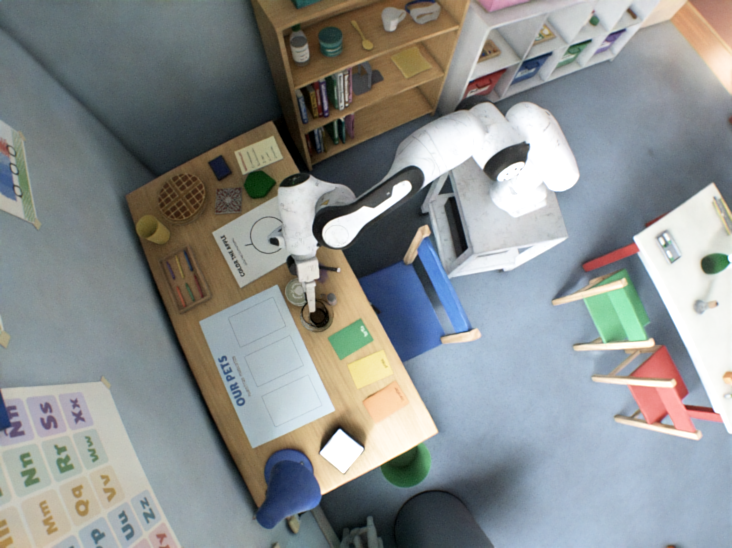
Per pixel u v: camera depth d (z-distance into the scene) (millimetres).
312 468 1097
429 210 1833
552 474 1762
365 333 1190
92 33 1027
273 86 1745
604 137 2155
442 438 1803
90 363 723
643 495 1727
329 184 861
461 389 1852
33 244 694
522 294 1950
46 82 1007
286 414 1139
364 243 1998
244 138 1327
